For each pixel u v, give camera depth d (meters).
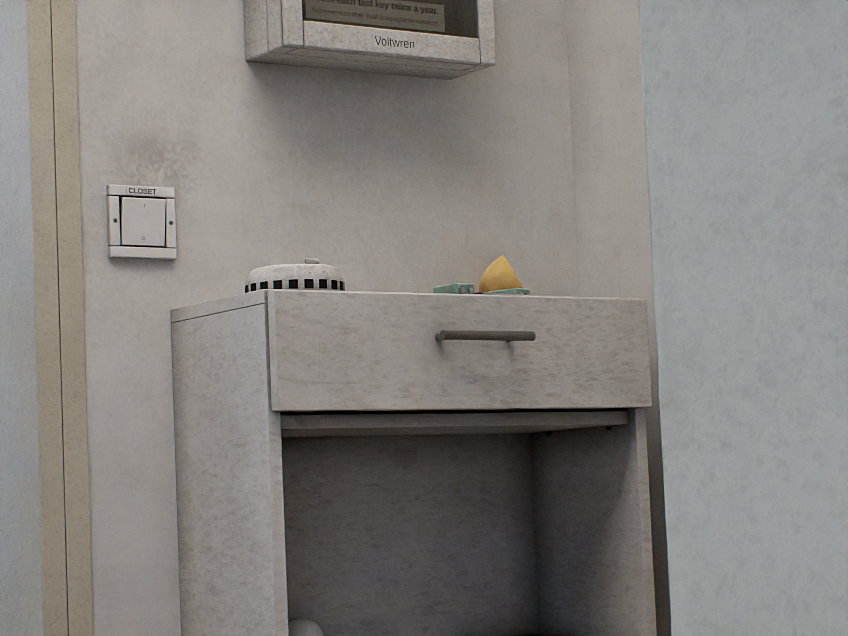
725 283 0.522
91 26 2.515
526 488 2.783
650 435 2.744
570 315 2.557
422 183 2.749
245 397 2.382
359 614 2.628
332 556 2.615
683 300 0.534
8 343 2.497
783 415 0.504
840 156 0.490
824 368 0.493
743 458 0.515
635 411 2.619
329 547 2.614
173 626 2.497
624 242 2.793
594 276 2.843
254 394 2.365
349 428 2.414
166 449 2.514
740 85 0.518
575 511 2.713
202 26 2.596
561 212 2.866
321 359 2.363
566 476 2.729
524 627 2.760
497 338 2.454
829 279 0.492
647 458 2.622
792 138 0.503
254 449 2.363
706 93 0.528
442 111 2.777
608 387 2.578
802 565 0.498
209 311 2.454
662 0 0.543
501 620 2.742
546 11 2.886
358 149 2.701
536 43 2.872
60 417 2.441
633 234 2.778
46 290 2.447
